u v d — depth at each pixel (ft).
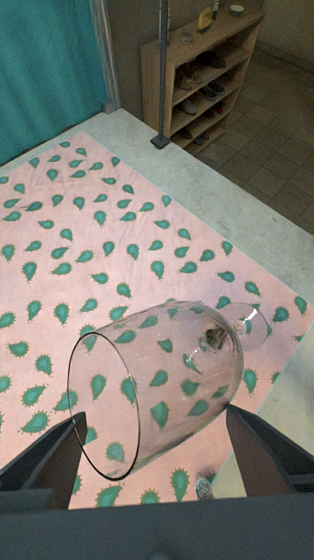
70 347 1.465
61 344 1.470
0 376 1.378
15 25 1.559
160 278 1.694
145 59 3.730
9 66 1.682
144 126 2.429
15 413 1.303
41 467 0.201
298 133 7.090
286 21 8.157
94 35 1.956
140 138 2.345
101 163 2.166
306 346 1.535
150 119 4.676
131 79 3.983
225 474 1.232
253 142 6.816
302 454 0.237
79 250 1.763
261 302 1.649
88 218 1.893
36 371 1.398
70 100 2.179
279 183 6.151
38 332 1.495
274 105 7.664
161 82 1.766
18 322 1.516
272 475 0.203
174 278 1.699
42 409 1.317
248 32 4.745
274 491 0.200
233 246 1.840
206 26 3.868
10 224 1.835
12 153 2.115
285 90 8.078
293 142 6.897
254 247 1.849
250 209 2.013
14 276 1.651
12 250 1.738
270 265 1.785
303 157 6.632
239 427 0.282
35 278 1.651
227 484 1.214
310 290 1.710
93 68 2.151
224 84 5.541
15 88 1.802
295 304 1.654
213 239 1.859
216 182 2.132
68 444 0.261
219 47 5.023
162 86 1.792
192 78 4.314
